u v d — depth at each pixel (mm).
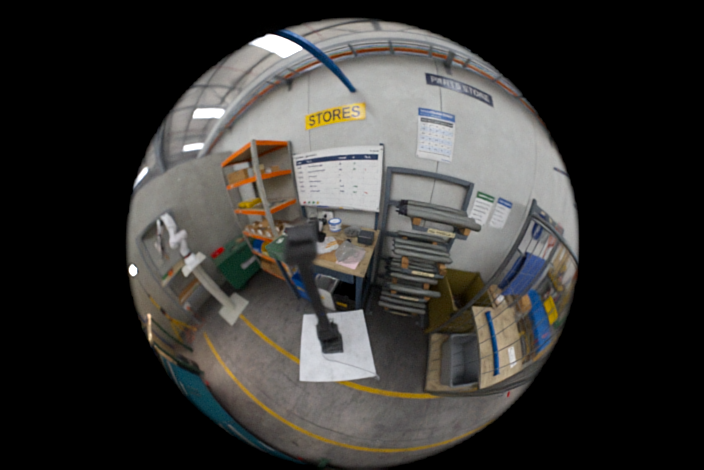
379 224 1202
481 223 798
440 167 731
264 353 867
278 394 533
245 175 881
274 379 659
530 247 561
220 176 1200
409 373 765
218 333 850
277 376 696
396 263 1165
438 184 809
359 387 700
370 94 550
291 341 1049
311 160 981
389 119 650
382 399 581
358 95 575
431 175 758
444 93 349
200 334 688
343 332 546
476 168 599
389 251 1341
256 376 621
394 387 670
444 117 486
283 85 537
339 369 392
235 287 1389
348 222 1308
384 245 1319
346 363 417
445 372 548
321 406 516
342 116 719
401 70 326
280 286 1676
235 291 1479
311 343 488
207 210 1150
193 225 953
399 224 1129
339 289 1314
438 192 843
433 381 556
